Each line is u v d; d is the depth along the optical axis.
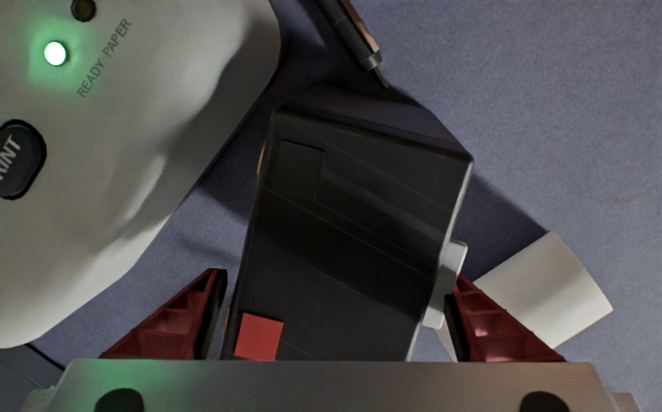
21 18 0.122
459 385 0.075
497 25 0.207
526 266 0.205
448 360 0.246
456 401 0.072
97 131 0.128
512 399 0.072
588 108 0.212
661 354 0.237
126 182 0.136
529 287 0.201
